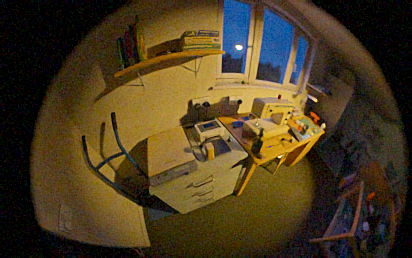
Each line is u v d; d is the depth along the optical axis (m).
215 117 0.896
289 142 0.759
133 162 0.580
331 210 1.078
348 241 0.533
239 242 0.971
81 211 0.240
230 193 1.201
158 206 1.145
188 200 0.821
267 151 0.680
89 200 0.347
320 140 1.640
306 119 1.106
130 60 0.206
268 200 1.239
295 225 1.036
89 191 0.370
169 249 0.883
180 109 0.733
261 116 0.588
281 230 1.020
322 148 1.932
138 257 0.751
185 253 0.880
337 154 1.897
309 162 1.628
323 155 1.785
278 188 1.331
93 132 0.403
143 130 0.697
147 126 0.693
